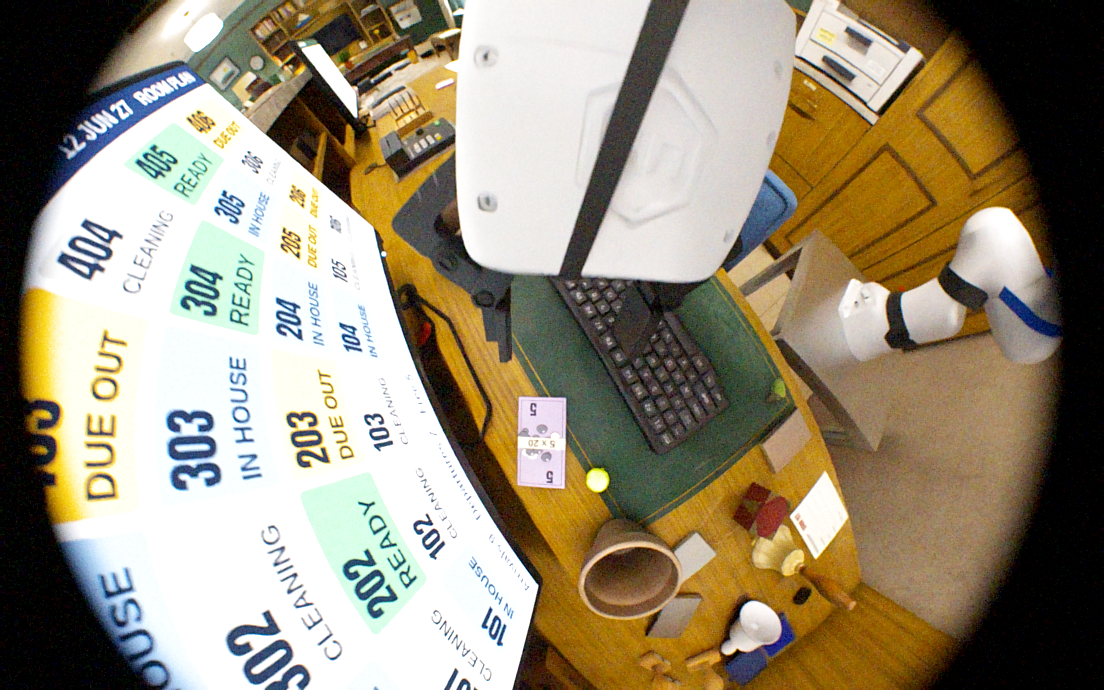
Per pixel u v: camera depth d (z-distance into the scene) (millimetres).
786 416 252
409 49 1485
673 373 282
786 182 674
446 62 2392
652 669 175
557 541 276
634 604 174
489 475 310
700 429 280
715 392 269
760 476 248
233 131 69
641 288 123
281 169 127
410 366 224
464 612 93
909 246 290
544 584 262
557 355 331
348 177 552
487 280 89
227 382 56
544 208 57
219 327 59
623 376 290
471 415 332
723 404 270
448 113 537
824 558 179
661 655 195
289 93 242
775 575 198
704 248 68
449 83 599
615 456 292
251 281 84
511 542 189
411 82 713
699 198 54
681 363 284
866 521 226
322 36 1373
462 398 339
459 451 219
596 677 198
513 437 317
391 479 124
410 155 462
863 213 419
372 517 94
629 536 193
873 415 259
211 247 59
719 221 61
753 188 52
